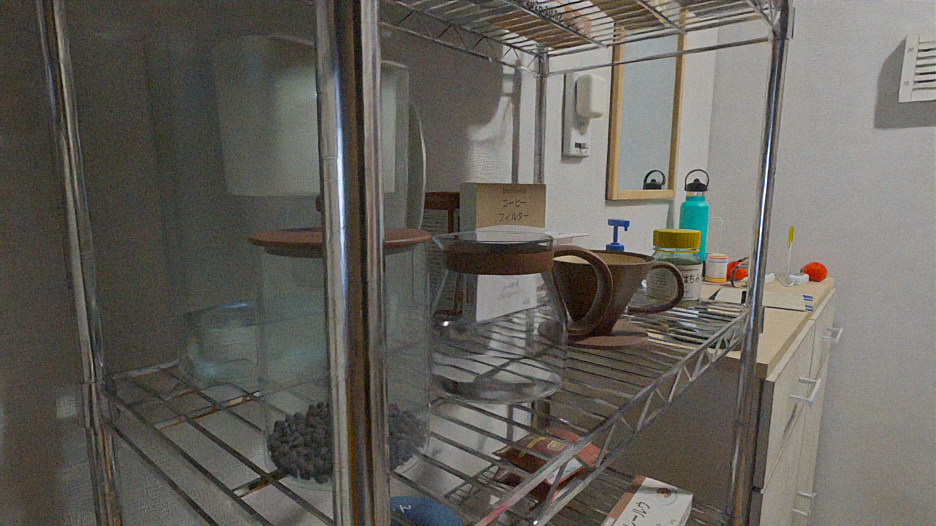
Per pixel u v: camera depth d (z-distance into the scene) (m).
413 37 0.590
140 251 0.430
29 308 0.378
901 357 1.371
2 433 0.374
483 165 0.767
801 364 0.952
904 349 1.365
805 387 1.052
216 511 0.506
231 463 0.512
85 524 0.421
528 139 0.850
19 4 0.356
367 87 0.143
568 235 0.716
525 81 0.826
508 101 0.797
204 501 0.495
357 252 0.149
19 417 0.381
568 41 0.711
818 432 1.457
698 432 0.801
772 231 1.532
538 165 0.810
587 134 0.966
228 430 0.506
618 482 0.903
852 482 1.476
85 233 0.363
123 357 0.429
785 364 0.798
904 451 1.390
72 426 0.407
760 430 0.746
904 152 1.318
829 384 1.484
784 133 1.483
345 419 0.157
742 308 0.627
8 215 0.364
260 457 0.536
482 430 0.307
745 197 1.568
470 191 0.528
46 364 0.390
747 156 1.552
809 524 1.154
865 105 1.357
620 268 0.422
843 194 1.410
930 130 1.281
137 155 0.421
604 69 1.028
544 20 0.627
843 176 1.406
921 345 1.341
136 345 0.435
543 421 0.993
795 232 1.494
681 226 1.364
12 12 0.354
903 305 1.355
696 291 0.620
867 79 1.348
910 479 1.389
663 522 0.627
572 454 0.284
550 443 0.740
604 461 0.323
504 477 0.740
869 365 1.418
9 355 0.372
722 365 0.758
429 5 0.649
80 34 0.384
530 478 0.256
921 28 1.270
